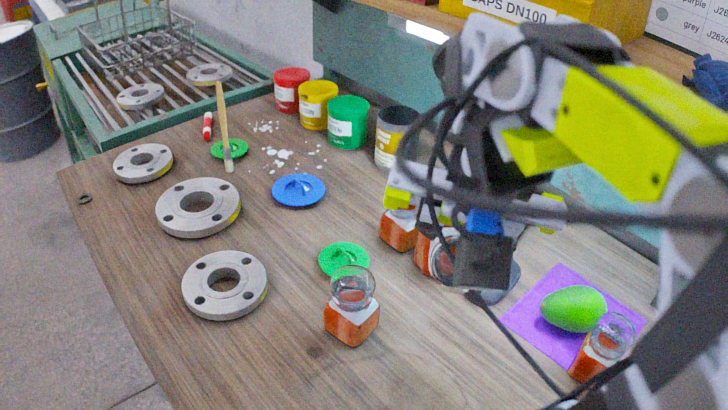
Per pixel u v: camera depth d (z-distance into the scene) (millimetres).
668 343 167
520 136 285
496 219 377
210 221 771
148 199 849
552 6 455
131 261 720
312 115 1048
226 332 625
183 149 991
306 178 893
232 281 701
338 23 1107
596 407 230
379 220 827
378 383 574
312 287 699
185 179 904
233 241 770
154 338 607
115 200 843
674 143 151
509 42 251
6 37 2190
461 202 173
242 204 848
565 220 148
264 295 670
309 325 643
